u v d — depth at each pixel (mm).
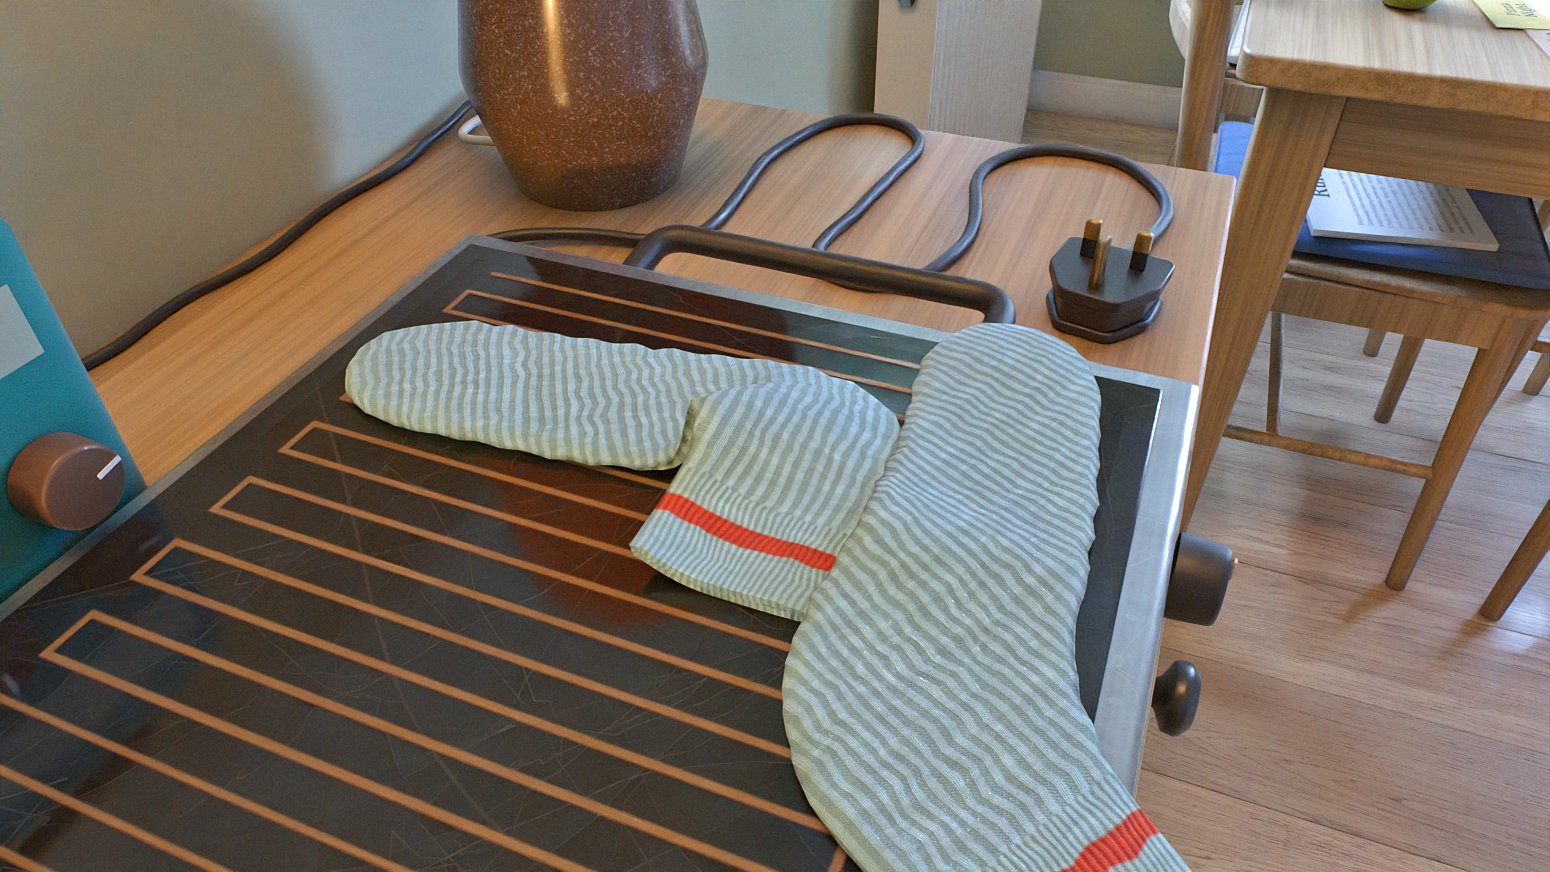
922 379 350
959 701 252
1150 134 2544
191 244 504
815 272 434
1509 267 1173
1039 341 367
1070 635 267
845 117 631
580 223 546
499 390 349
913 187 572
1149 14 2446
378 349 368
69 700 263
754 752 248
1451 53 898
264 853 231
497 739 252
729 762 246
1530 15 959
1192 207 550
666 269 510
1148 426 338
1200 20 1068
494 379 353
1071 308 456
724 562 288
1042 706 251
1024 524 296
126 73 453
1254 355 1844
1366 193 1284
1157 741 1251
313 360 380
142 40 457
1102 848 224
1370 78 882
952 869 218
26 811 239
